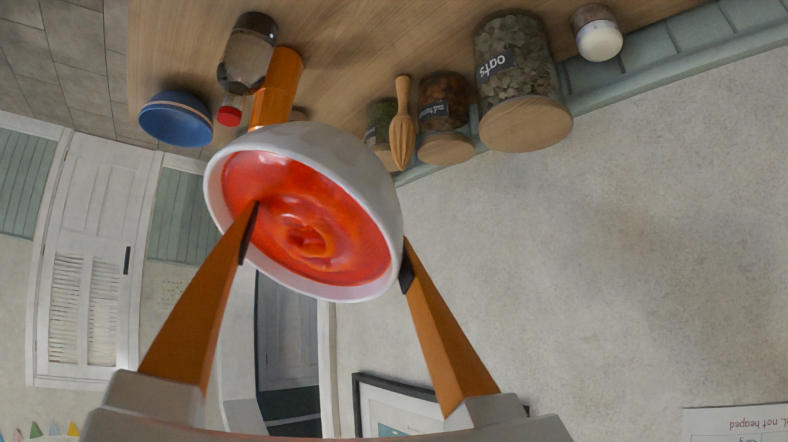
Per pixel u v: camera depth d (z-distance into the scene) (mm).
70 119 1514
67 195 1577
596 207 426
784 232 252
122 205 1945
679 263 336
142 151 2130
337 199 123
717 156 319
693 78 347
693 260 325
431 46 439
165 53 359
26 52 834
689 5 327
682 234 339
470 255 564
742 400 246
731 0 301
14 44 742
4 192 1125
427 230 650
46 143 1436
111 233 1838
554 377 417
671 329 327
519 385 451
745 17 288
